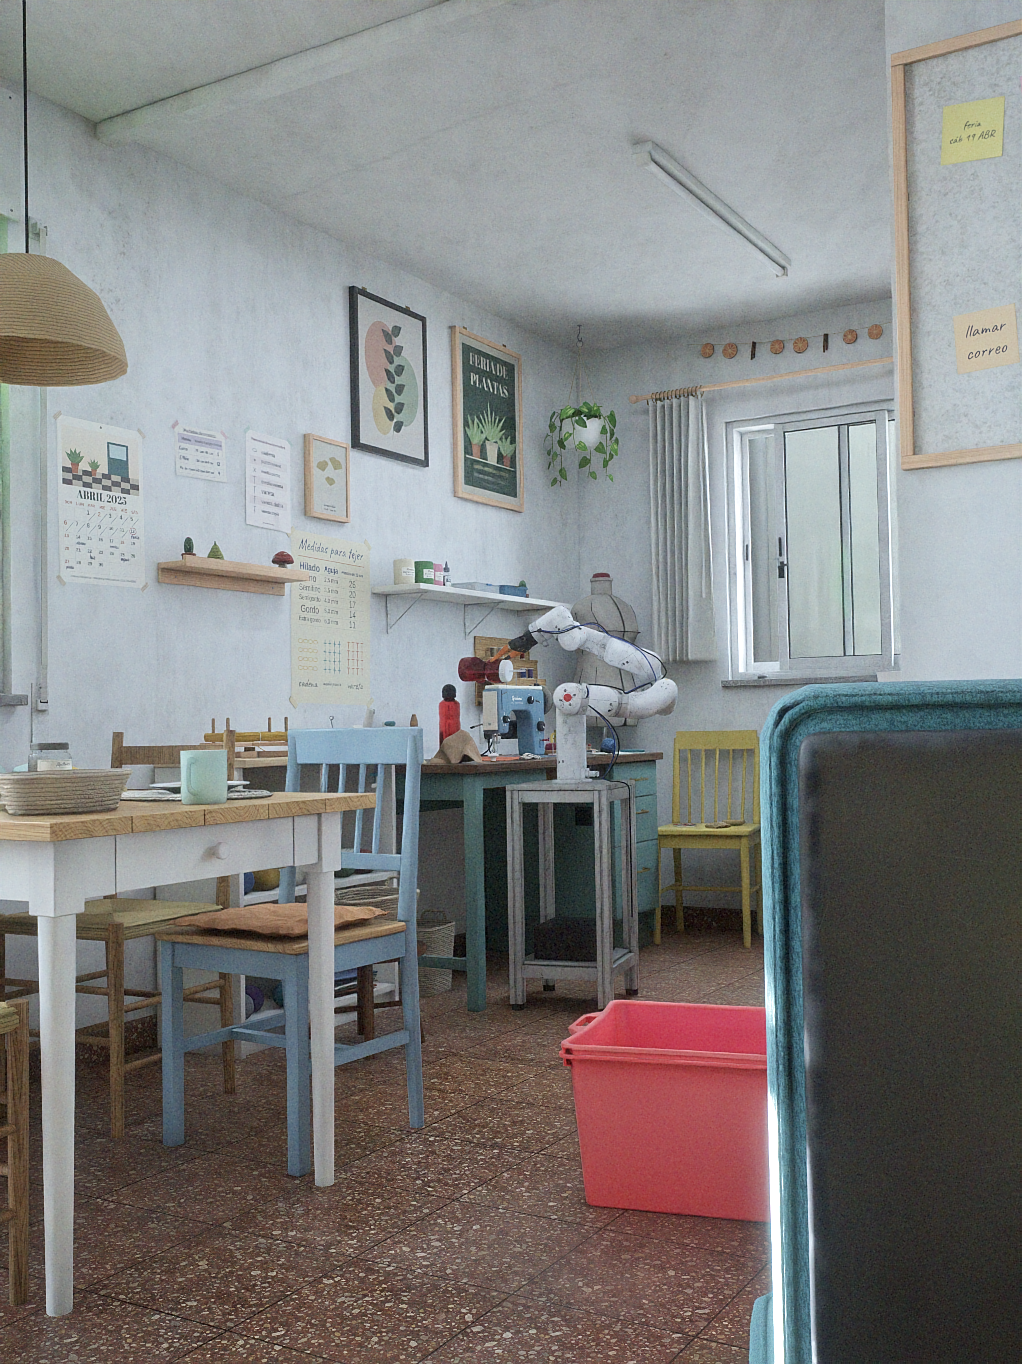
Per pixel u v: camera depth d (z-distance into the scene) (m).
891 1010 0.525
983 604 1.725
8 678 3.402
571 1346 1.911
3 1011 2.075
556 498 5.888
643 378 5.911
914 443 1.763
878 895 0.524
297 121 3.706
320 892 2.601
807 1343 0.568
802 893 0.535
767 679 5.565
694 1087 2.384
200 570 3.907
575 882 5.052
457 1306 2.049
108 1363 1.888
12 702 3.356
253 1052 3.669
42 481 3.465
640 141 3.874
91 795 2.193
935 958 0.521
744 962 4.898
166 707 3.848
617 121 3.743
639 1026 2.795
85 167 3.655
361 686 4.637
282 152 3.903
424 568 4.737
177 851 2.275
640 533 5.907
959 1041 0.521
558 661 5.858
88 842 2.111
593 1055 2.426
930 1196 0.527
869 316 5.404
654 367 5.884
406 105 3.623
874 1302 0.534
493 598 5.009
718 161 4.023
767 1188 2.354
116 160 3.751
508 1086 3.282
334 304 4.576
